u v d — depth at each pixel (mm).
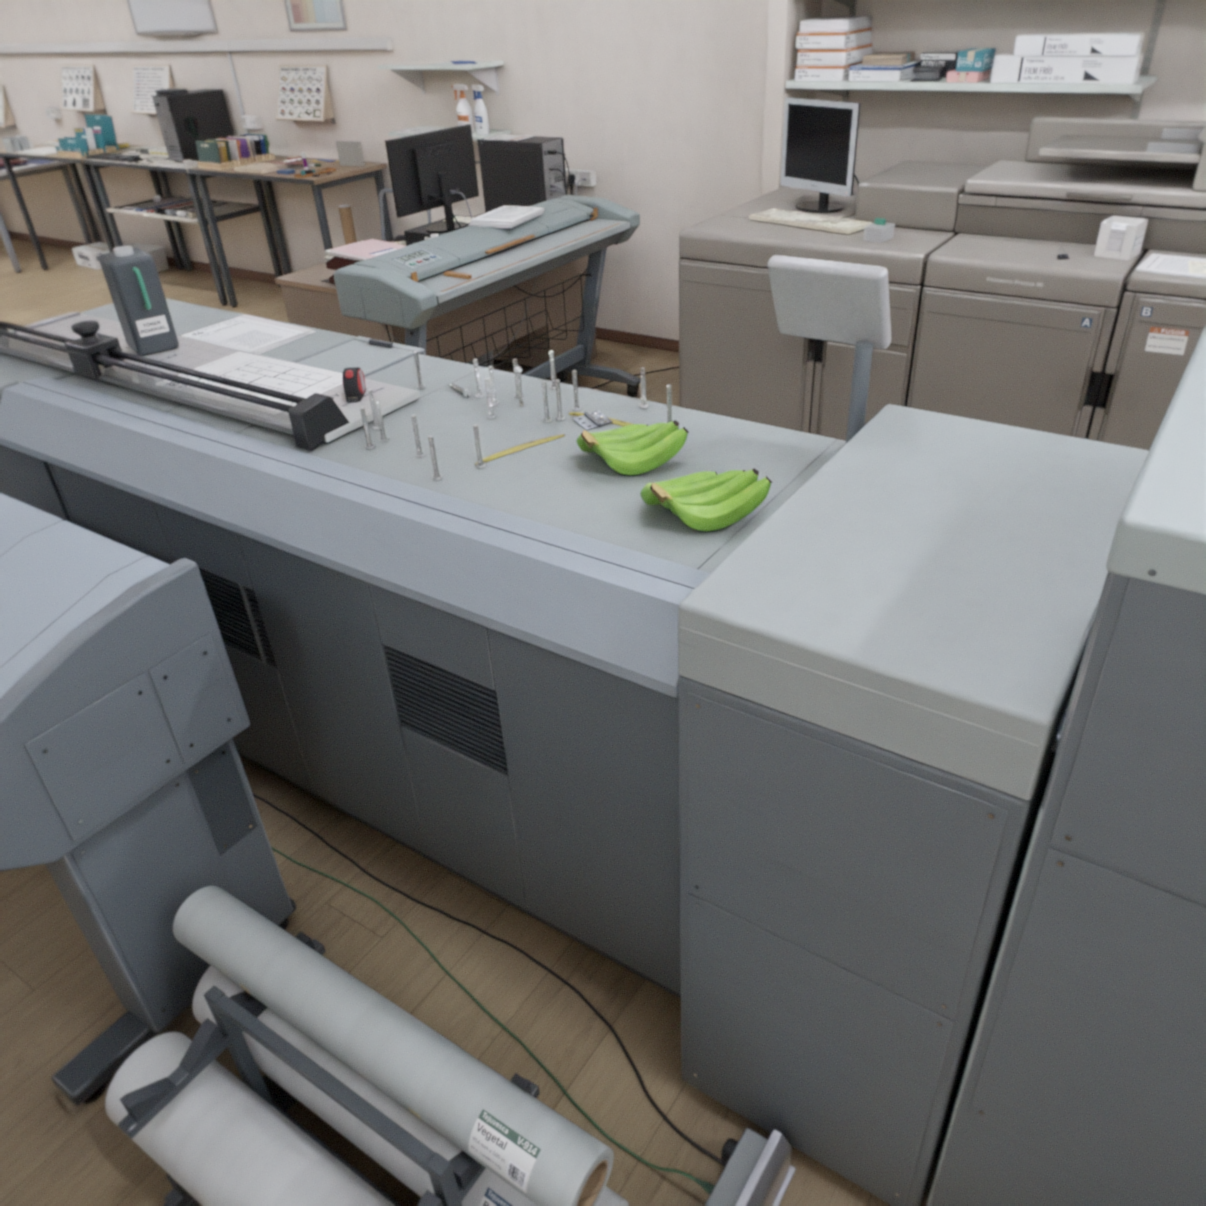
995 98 3967
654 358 5368
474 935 2180
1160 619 880
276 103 6252
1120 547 868
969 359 3272
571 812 1829
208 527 2090
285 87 6065
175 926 1764
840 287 1677
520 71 5141
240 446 1908
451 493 1737
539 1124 1399
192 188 6254
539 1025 1985
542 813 1890
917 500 1424
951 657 1102
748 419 3885
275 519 1781
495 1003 2033
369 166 5882
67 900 1786
